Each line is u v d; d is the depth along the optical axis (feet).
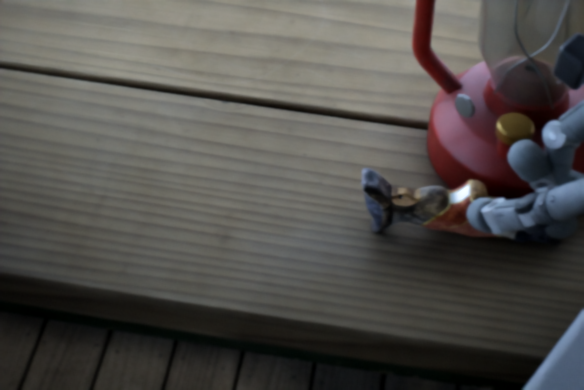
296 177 3.021
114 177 2.991
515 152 2.629
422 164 3.075
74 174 2.991
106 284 2.748
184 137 3.104
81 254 2.808
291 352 3.070
